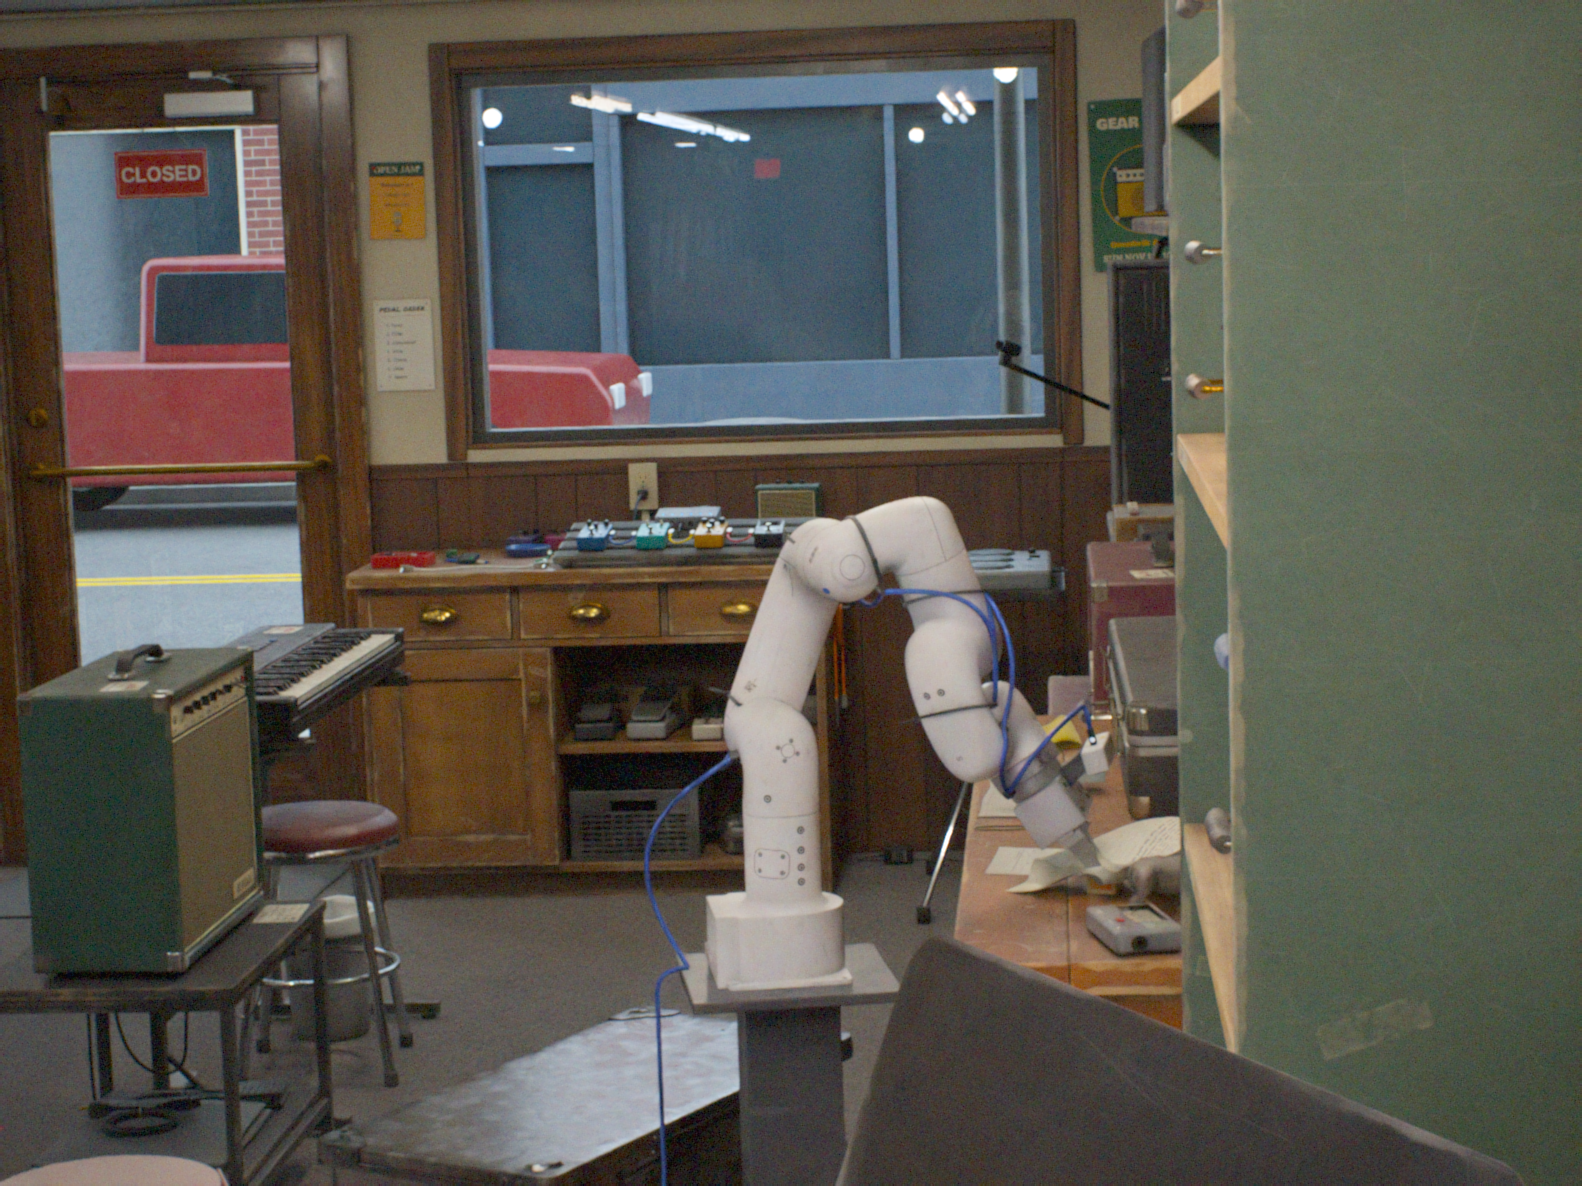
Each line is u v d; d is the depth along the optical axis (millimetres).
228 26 7730
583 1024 6245
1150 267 5806
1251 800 1968
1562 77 1896
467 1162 4171
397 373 7799
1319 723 1958
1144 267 5807
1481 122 1903
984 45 7566
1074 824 3226
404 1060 6017
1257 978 1982
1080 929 3098
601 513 7803
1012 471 7700
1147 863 3143
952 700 3187
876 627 7779
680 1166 4368
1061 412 7673
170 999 4739
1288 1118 1275
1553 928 1961
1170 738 3586
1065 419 7663
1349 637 1950
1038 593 6954
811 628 3314
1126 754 3653
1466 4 1895
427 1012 6327
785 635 3308
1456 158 1907
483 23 7674
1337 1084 1986
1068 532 7707
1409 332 1923
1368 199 1915
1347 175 1914
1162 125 5996
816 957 3199
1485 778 1953
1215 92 2054
